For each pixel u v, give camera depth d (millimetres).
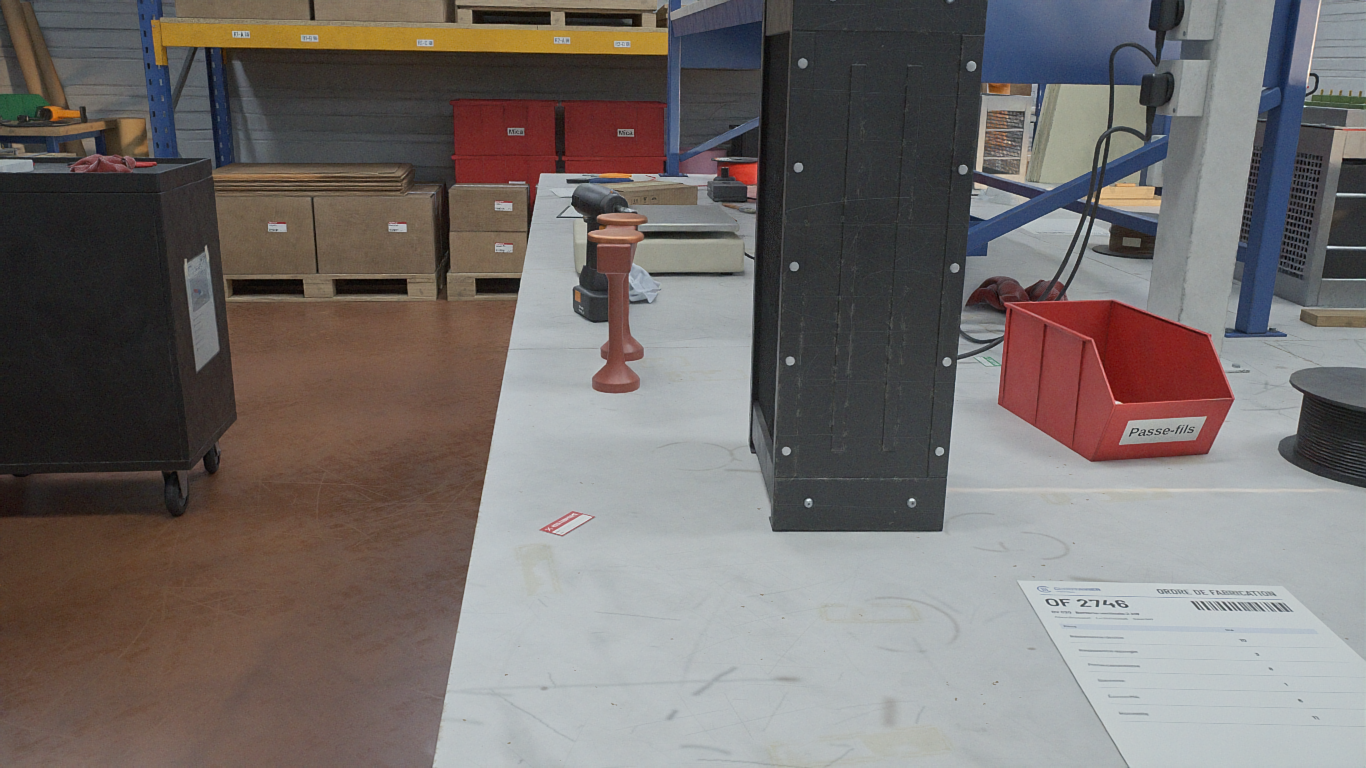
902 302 918
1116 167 1614
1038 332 1248
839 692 725
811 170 887
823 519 969
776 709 705
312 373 4513
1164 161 3528
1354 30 9186
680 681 735
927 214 901
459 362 4713
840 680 739
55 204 2790
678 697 716
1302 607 848
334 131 6605
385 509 3174
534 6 5564
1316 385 1157
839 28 857
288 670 2337
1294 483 1106
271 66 6463
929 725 690
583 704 707
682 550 931
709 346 1598
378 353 4833
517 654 764
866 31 860
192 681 2290
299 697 2240
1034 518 1009
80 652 2393
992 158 3648
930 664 761
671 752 659
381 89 6570
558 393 1361
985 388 1413
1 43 5871
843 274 910
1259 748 672
